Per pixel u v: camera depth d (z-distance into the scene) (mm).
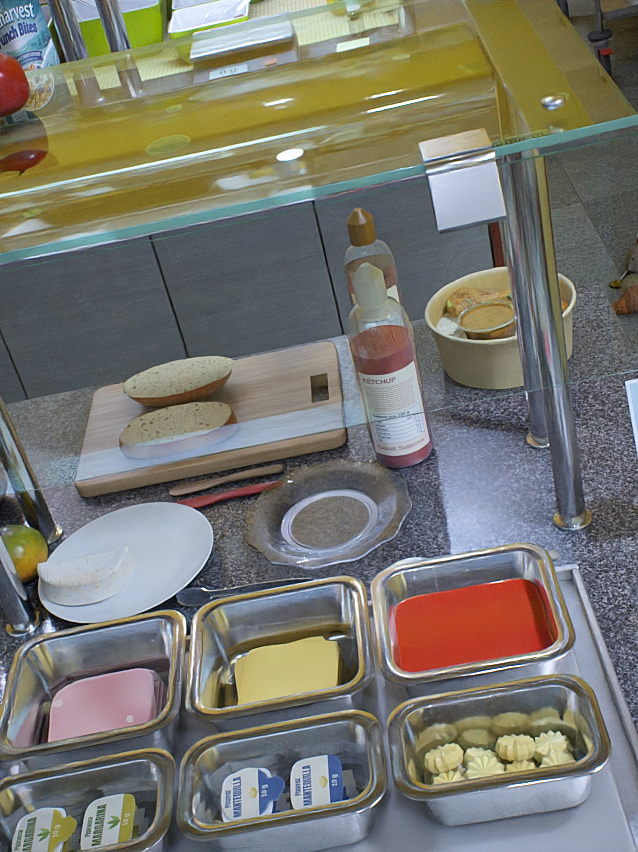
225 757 1085
